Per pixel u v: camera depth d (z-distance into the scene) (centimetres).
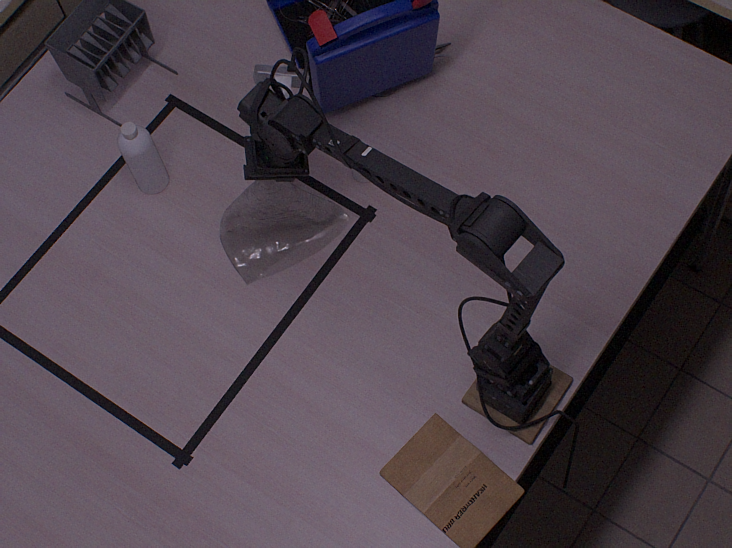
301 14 260.9
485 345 204.6
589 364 224.7
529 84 250.5
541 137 245.2
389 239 238.4
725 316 312.1
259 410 226.0
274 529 216.6
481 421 221.8
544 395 221.2
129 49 248.7
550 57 252.8
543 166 242.4
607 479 297.2
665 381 306.2
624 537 291.1
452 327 229.8
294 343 231.0
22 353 234.5
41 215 246.8
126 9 245.4
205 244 241.1
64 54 238.1
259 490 219.7
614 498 295.1
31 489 223.2
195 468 222.4
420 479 217.8
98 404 228.9
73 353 233.7
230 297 236.0
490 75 252.2
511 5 259.0
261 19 262.5
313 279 236.1
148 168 237.7
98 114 255.8
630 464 298.3
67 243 243.7
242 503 219.0
